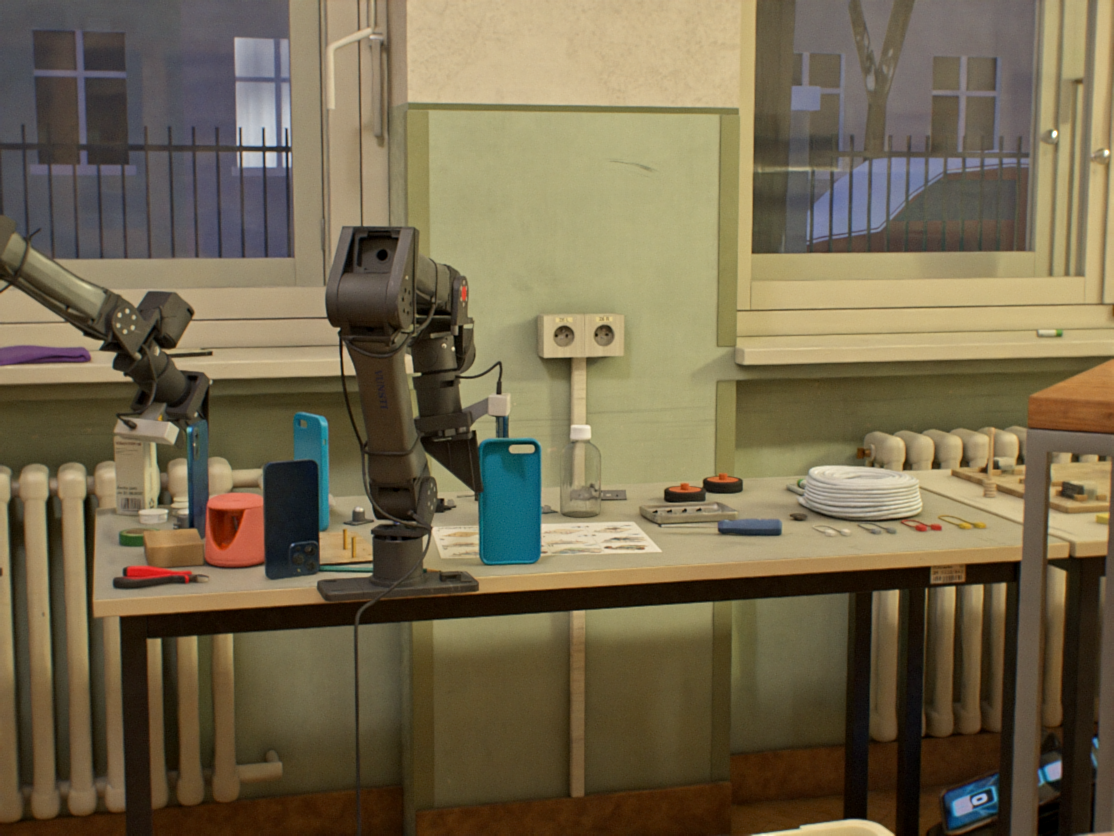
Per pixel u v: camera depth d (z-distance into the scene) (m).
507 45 2.853
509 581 2.094
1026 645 1.789
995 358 3.132
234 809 3.023
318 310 3.026
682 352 3.007
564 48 2.880
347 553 2.194
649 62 2.923
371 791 3.087
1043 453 1.757
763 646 3.278
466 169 2.862
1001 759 2.376
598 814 3.060
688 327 3.004
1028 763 1.803
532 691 3.015
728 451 3.053
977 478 2.756
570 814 3.045
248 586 2.030
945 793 2.817
